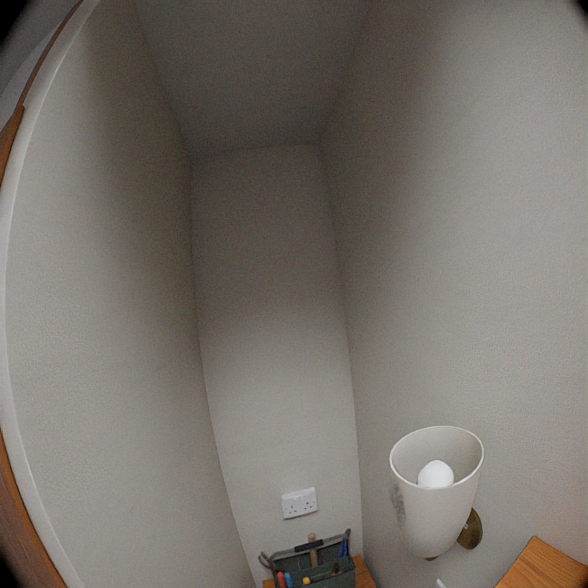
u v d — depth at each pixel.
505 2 0.073
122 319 0.309
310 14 0.366
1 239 0.068
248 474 0.769
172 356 0.514
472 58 0.174
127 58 0.242
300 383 0.828
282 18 0.369
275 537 0.762
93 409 0.198
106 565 0.110
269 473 0.783
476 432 0.272
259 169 0.852
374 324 0.634
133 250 0.362
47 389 0.122
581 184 0.084
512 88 0.135
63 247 0.168
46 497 0.072
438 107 0.274
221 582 0.408
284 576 0.581
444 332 0.355
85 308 0.212
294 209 0.866
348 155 0.653
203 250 0.796
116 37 0.182
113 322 0.280
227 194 0.824
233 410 0.779
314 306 0.855
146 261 0.418
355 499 0.833
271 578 0.736
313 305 0.855
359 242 0.672
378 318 0.606
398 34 0.297
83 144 0.184
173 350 0.526
